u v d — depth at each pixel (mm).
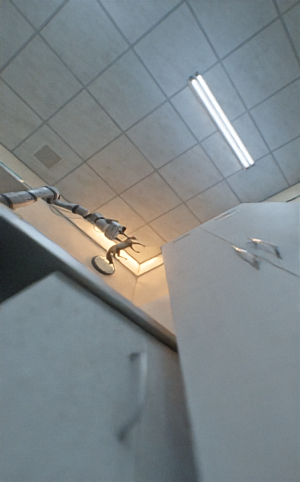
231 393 259
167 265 883
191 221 2173
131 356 351
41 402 197
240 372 277
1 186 1054
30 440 170
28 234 344
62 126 1725
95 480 185
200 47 1473
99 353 302
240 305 399
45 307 286
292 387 229
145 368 307
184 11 1381
